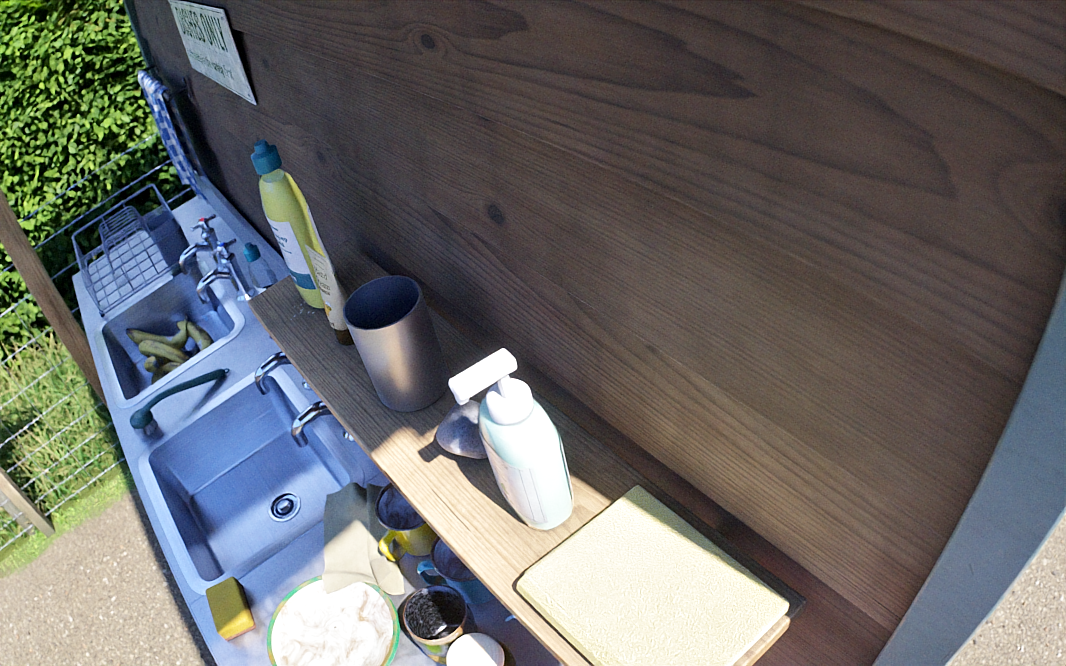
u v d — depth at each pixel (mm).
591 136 415
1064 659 1362
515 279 626
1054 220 212
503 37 433
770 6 274
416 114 602
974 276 254
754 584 487
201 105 1390
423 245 751
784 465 450
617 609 495
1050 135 198
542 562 536
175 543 1082
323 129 800
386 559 1014
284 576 1015
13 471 2364
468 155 565
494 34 439
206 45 1047
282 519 1275
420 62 529
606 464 619
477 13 442
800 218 320
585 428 680
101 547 2204
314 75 751
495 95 472
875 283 300
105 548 2199
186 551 1067
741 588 487
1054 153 200
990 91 212
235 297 1574
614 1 345
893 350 323
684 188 374
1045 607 1496
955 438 310
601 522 553
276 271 1508
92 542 2225
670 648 464
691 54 324
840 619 489
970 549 306
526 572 536
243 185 1468
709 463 519
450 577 888
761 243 366
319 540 1058
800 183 310
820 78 274
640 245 449
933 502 337
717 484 522
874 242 291
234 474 1376
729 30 299
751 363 415
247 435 1387
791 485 453
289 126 943
